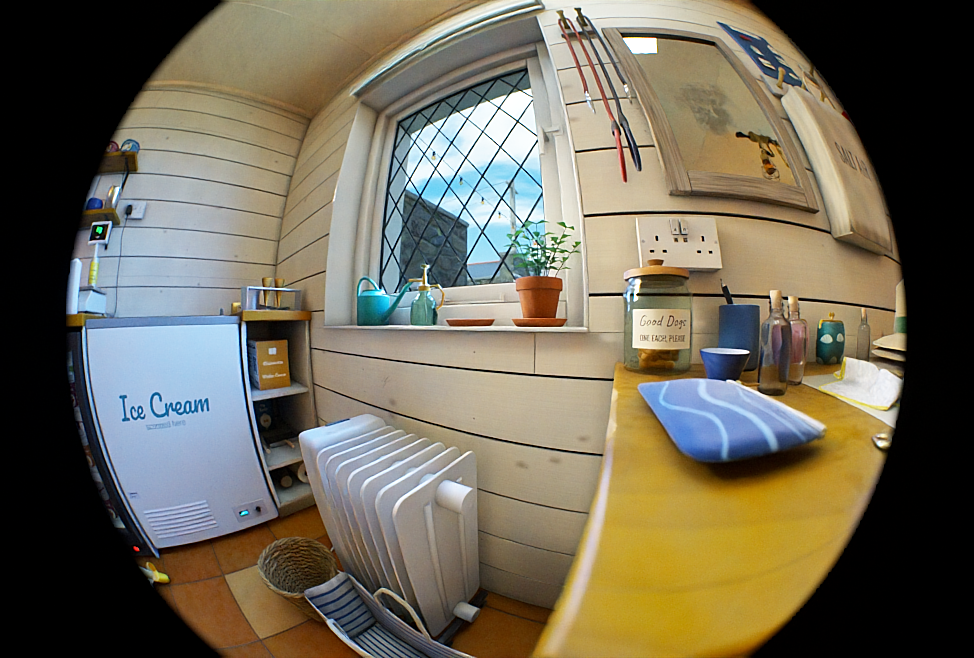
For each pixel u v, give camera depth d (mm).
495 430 545
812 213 181
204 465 452
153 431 280
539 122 630
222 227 854
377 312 774
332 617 274
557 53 423
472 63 696
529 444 514
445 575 395
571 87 424
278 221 1181
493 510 552
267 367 819
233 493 529
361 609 352
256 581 323
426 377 631
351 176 908
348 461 412
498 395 539
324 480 425
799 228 213
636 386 248
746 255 296
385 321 788
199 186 643
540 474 497
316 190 961
